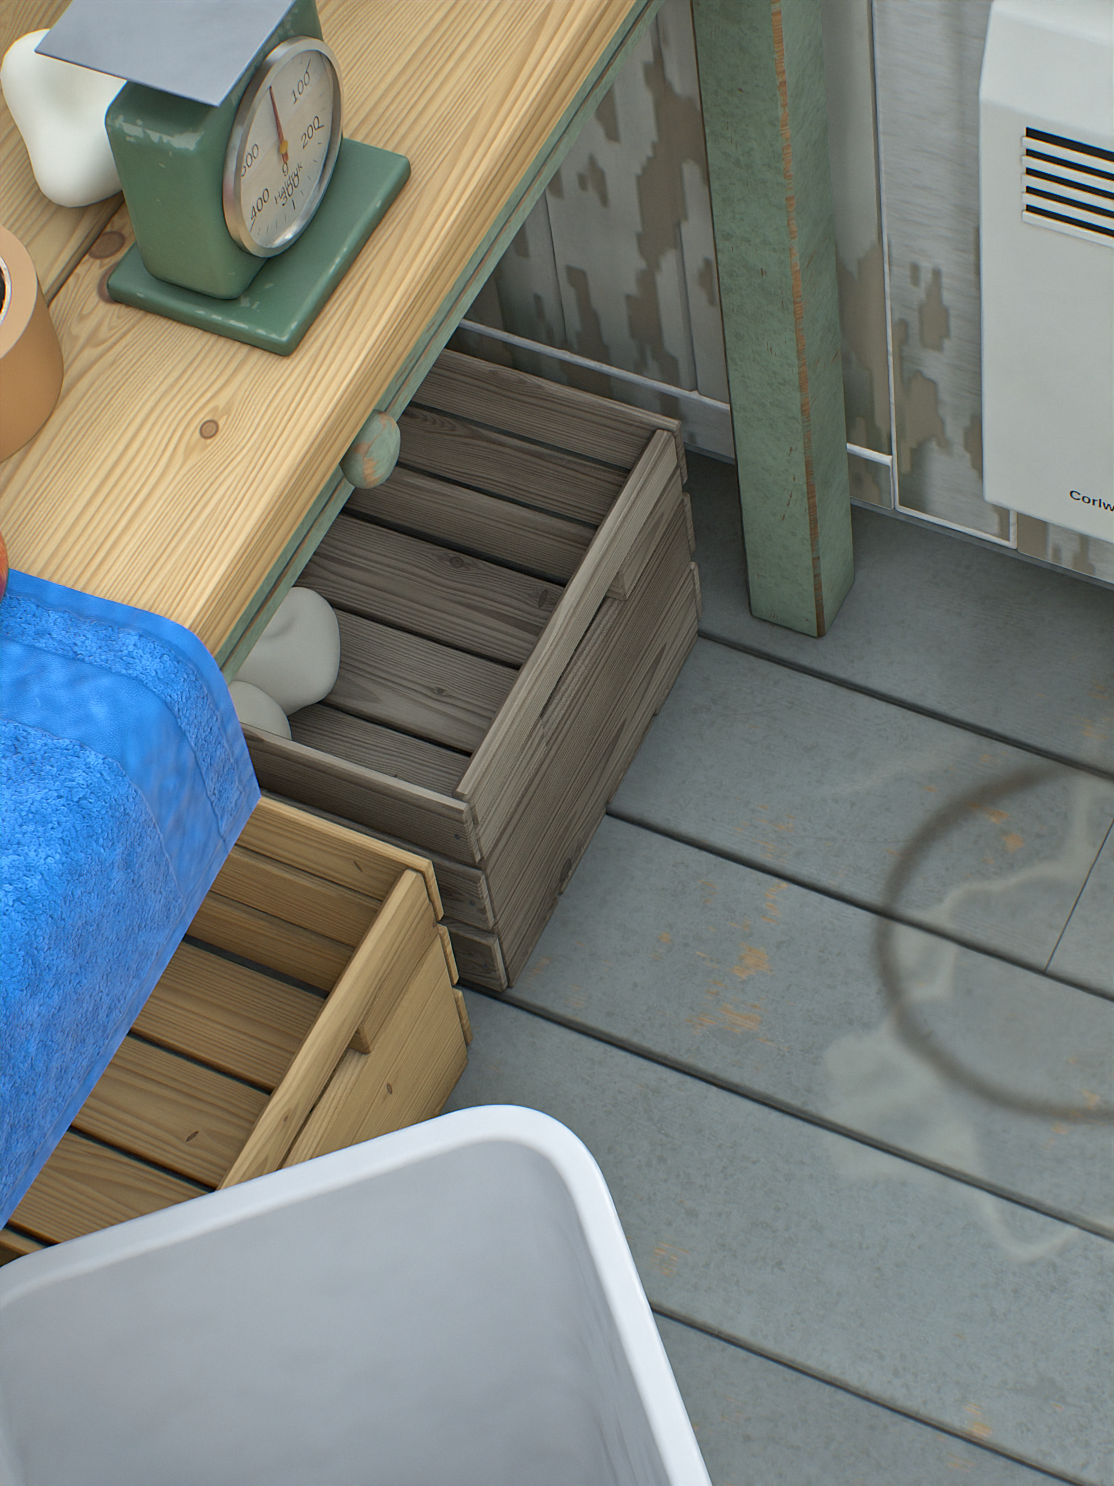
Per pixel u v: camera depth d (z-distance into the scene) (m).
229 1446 1.630
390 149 1.486
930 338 2.164
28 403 1.397
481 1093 2.094
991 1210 2.016
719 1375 1.973
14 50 1.442
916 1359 1.966
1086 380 2.010
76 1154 2.087
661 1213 2.036
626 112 2.143
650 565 2.144
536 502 2.244
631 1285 1.455
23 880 1.281
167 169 1.367
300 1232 1.515
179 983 2.150
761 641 2.269
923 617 2.267
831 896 2.151
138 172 1.377
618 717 2.170
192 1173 2.072
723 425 2.335
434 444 2.246
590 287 2.295
